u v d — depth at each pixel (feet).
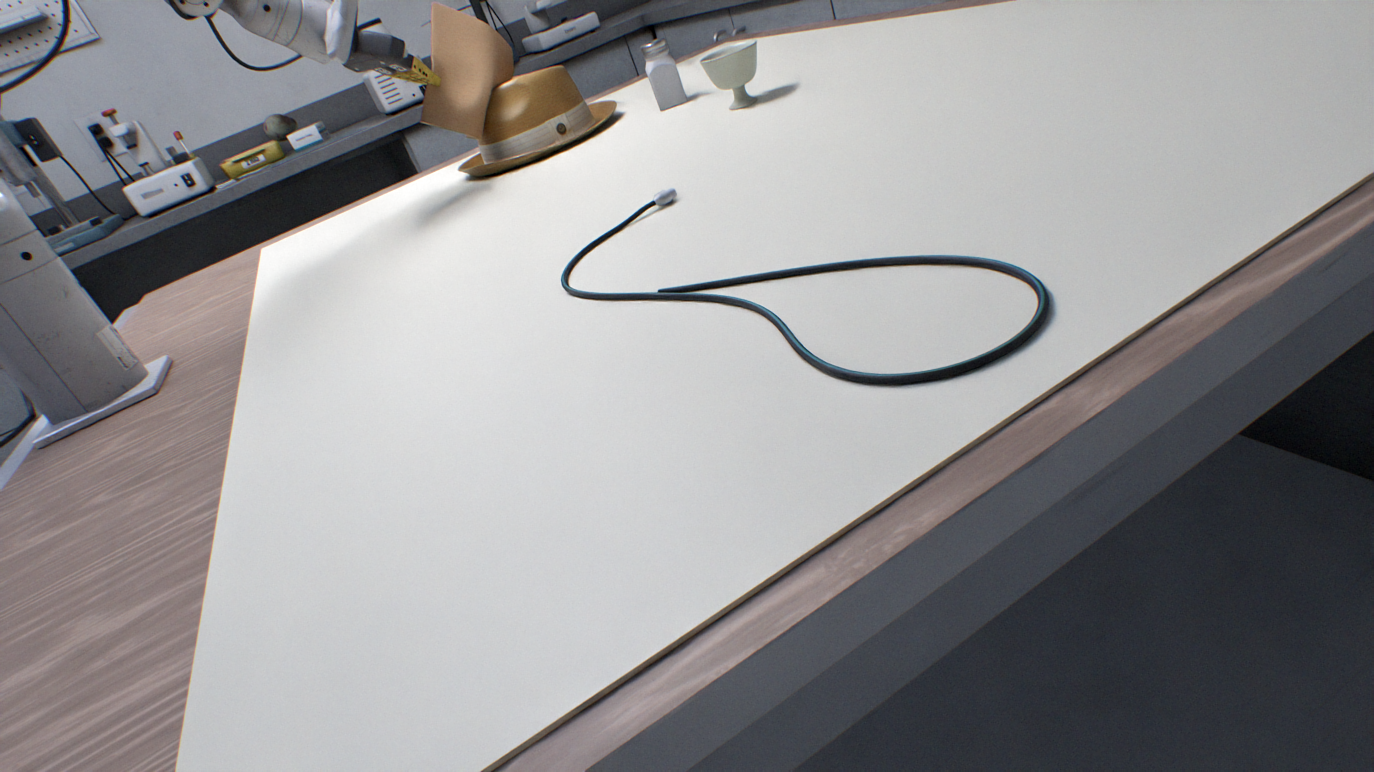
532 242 2.622
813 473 1.066
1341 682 2.438
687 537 1.041
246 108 7.687
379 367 2.062
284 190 8.004
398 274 2.886
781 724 0.956
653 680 0.867
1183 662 2.659
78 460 2.300
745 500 1.066
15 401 6.146
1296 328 1.199
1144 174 1.498
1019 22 2.943
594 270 2.142
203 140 7.611
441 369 1.892
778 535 0.984
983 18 3.226
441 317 2.252
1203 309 1.097
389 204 4.404
